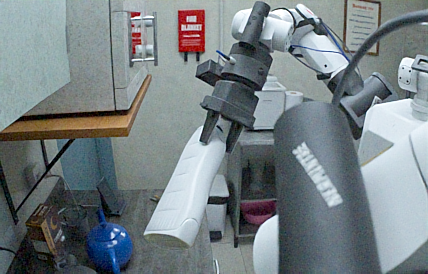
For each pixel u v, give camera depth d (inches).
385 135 22.39
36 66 15.77
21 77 14.00
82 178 73.31
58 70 19.25
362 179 4.10
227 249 87.16
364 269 3.00
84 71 25.05
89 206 44.59
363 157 25.18
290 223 3.79
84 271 21.70
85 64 24.84
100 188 42.12
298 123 4.75
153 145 93.52
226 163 97.96
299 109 4.94
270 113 77.46
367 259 3.11
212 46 84.63
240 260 82.76
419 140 4.25
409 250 3.49
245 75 23.22
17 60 13.44
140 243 37.91
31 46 14.93
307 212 3.68
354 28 85.63
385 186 4.39
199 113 91.30
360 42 87.38
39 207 33.94
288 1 81.61
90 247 31.21
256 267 6.04
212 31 83.11
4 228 28.77
